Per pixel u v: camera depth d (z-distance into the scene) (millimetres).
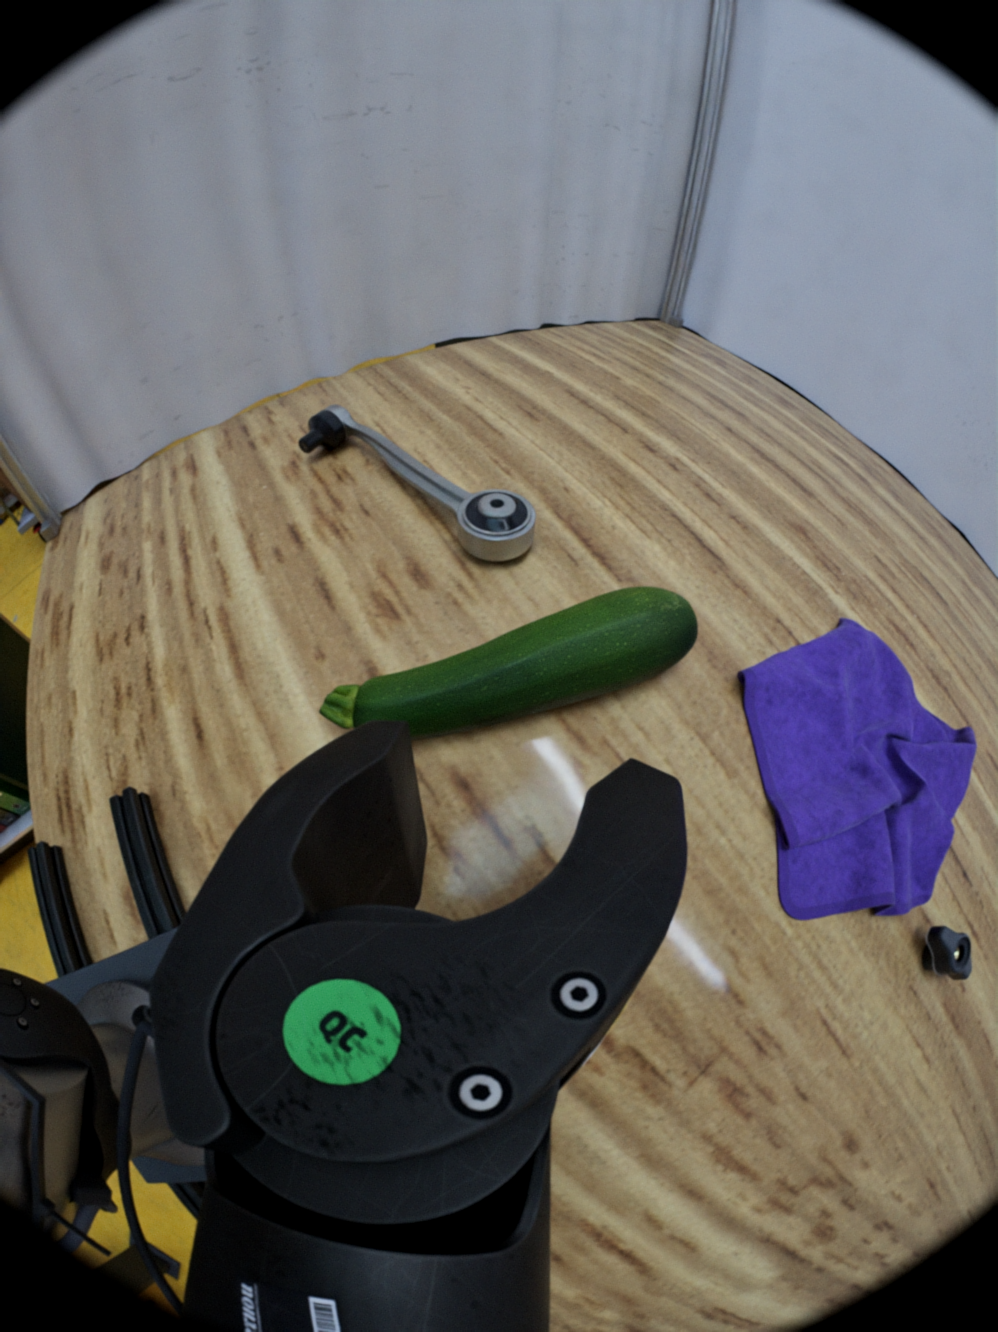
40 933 627
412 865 139
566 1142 125
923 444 381
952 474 356
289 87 131
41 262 134
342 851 101
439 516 319
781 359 512
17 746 628
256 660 255
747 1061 143
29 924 628
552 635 215
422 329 472
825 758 225
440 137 255
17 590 1235
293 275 330
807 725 237
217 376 365
